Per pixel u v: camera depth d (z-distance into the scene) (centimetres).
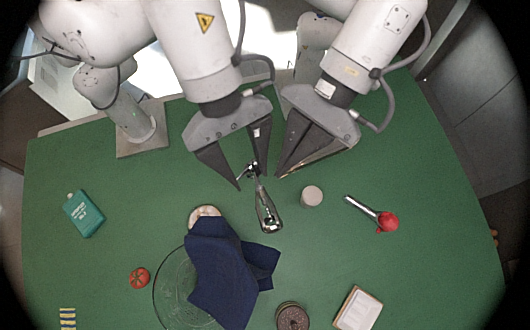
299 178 78.6
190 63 23.6
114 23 21.0
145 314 65.1
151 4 19.8
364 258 69.7
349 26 26.4
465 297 64.3
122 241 72.3
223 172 36.6
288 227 73.3
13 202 153.4
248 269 51.2
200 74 24.5
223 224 62.2
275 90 90.0
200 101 26.9
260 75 93.8
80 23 19.6
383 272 68.1
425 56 161.3
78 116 117.0
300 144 36.3
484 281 65.5
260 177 78.9
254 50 195.7
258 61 191.5
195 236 54.3
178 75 25.4
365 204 75.3
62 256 70.6
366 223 73.2
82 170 80.8
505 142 127.7
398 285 66.7
